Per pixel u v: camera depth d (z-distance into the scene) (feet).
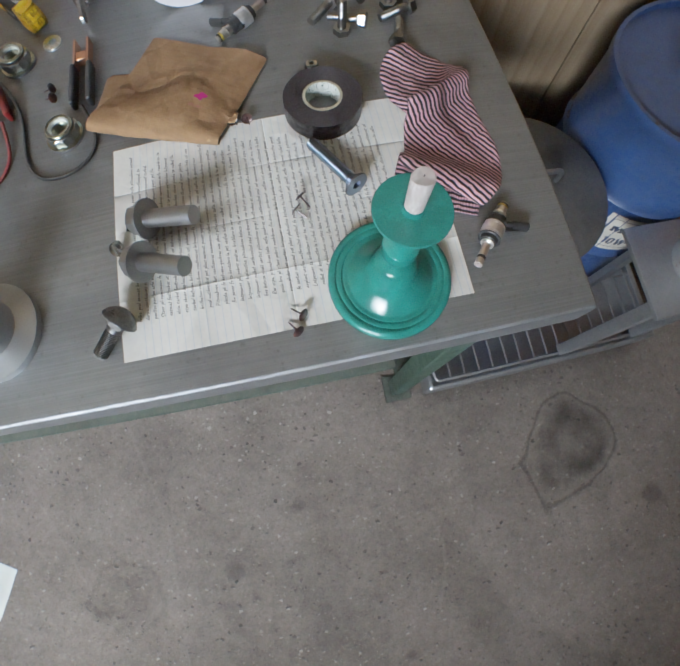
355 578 3.701
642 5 2.540
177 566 3.716
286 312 1.217
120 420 3.393
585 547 3.738
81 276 1.248
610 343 3.879
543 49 2.797
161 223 1.189
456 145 1.344
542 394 4.093
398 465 3.944
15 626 3.558
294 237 1.271
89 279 1.245
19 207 1.308
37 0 1.540
